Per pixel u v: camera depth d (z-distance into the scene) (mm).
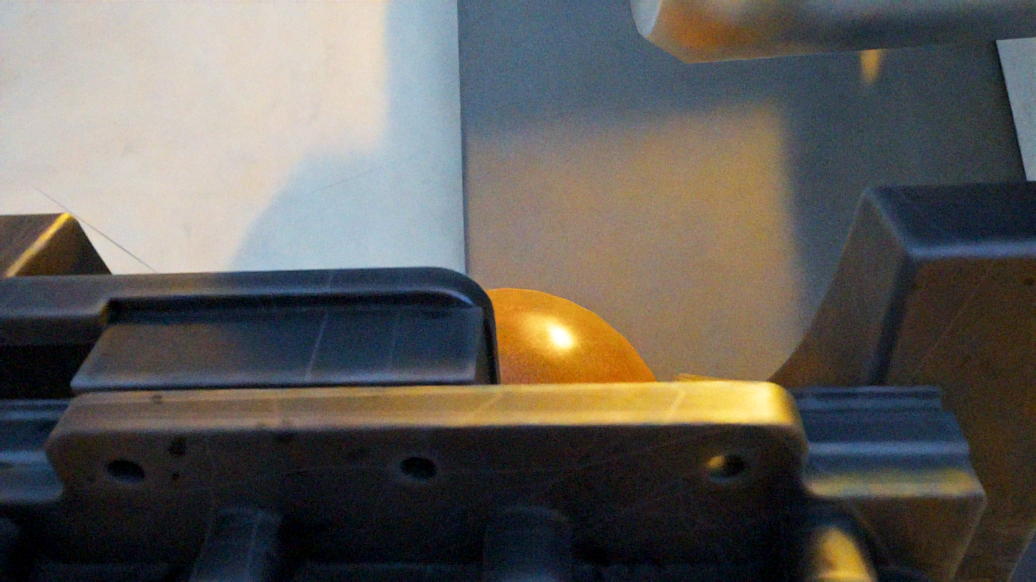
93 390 60
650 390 54
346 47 312
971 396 74
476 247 269
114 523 61
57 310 64
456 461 55
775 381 103
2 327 65
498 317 173
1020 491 81
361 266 289
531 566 54
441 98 304
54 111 313
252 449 55
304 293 64
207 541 58
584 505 57
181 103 310
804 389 62
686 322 258
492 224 271
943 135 269
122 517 60
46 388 72
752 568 60
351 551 62
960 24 103
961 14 100
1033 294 67
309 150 302
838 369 81
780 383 101
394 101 305
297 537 61
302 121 305
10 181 306
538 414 53
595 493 56
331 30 314
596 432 53
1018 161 265
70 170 306
